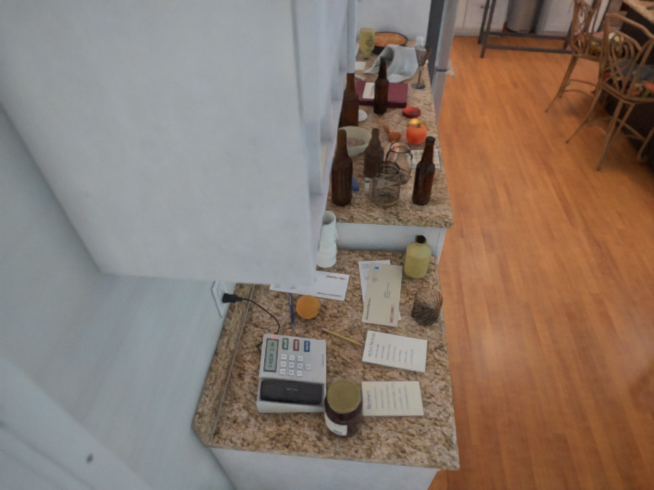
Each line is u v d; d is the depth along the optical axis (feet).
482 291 7.496
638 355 6.532
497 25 15.710
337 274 4.545
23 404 1.105
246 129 1.327
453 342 6.782
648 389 6.135
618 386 6.183
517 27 16.247
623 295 7.364
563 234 8.471
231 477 4.103
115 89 1.268
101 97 1.292
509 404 6.041
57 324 1.670
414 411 3.464
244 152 1.389
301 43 1.128
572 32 10.905
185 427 3.014
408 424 3.413
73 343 1.772
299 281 1.838
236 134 1.343
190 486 3.154
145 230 1.700
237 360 3.849
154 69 1.212
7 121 1.377
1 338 1.400
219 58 1.173
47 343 1.619
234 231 1.657
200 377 3.263
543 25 15.666
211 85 1.232
